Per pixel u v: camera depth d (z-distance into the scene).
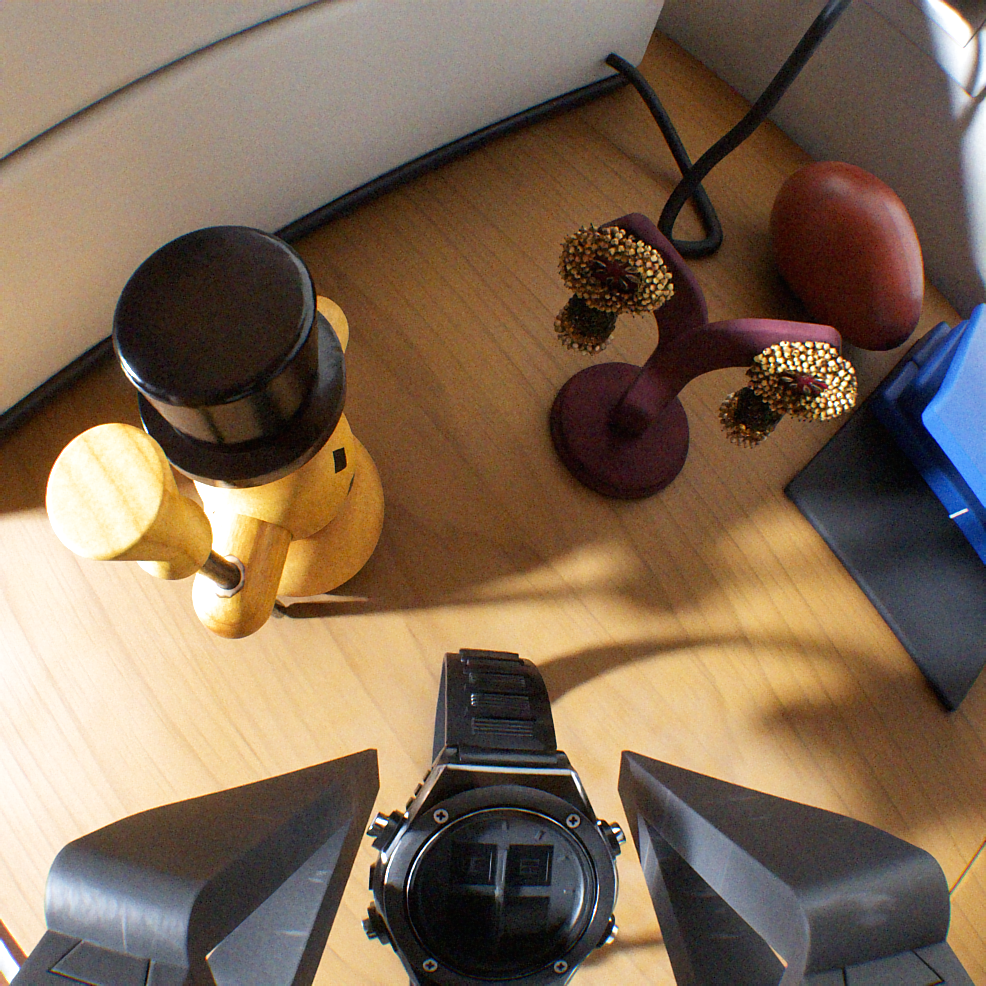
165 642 0.186
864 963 0.054
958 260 0.264
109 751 0.173
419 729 0.189
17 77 0.105
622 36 0.242
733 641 0.209
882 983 0.051
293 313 0.092
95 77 0.120
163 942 0.056
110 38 0.114
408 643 0.196
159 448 0.074
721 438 0.232
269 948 0.087
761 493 0.227
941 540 0.227
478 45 0.199
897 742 0.204
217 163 0.171
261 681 0.187
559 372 0.231
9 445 0.197
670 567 0.214
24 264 0.148
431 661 0.195
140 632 0.186
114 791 0.169
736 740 0.198
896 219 0.206
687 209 0.266
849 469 0.230
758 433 0.174
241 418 0.095
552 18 0.208
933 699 0.211
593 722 0.195
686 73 0.300
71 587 0.186
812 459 0.231
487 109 0.234
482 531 0.210
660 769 0.115
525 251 0.246
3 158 0.122
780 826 0.079
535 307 0.239
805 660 0.210
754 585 0.216
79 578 0.188
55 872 0.059
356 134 0.201
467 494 0.213
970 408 0.158
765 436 0.179
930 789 0.199
